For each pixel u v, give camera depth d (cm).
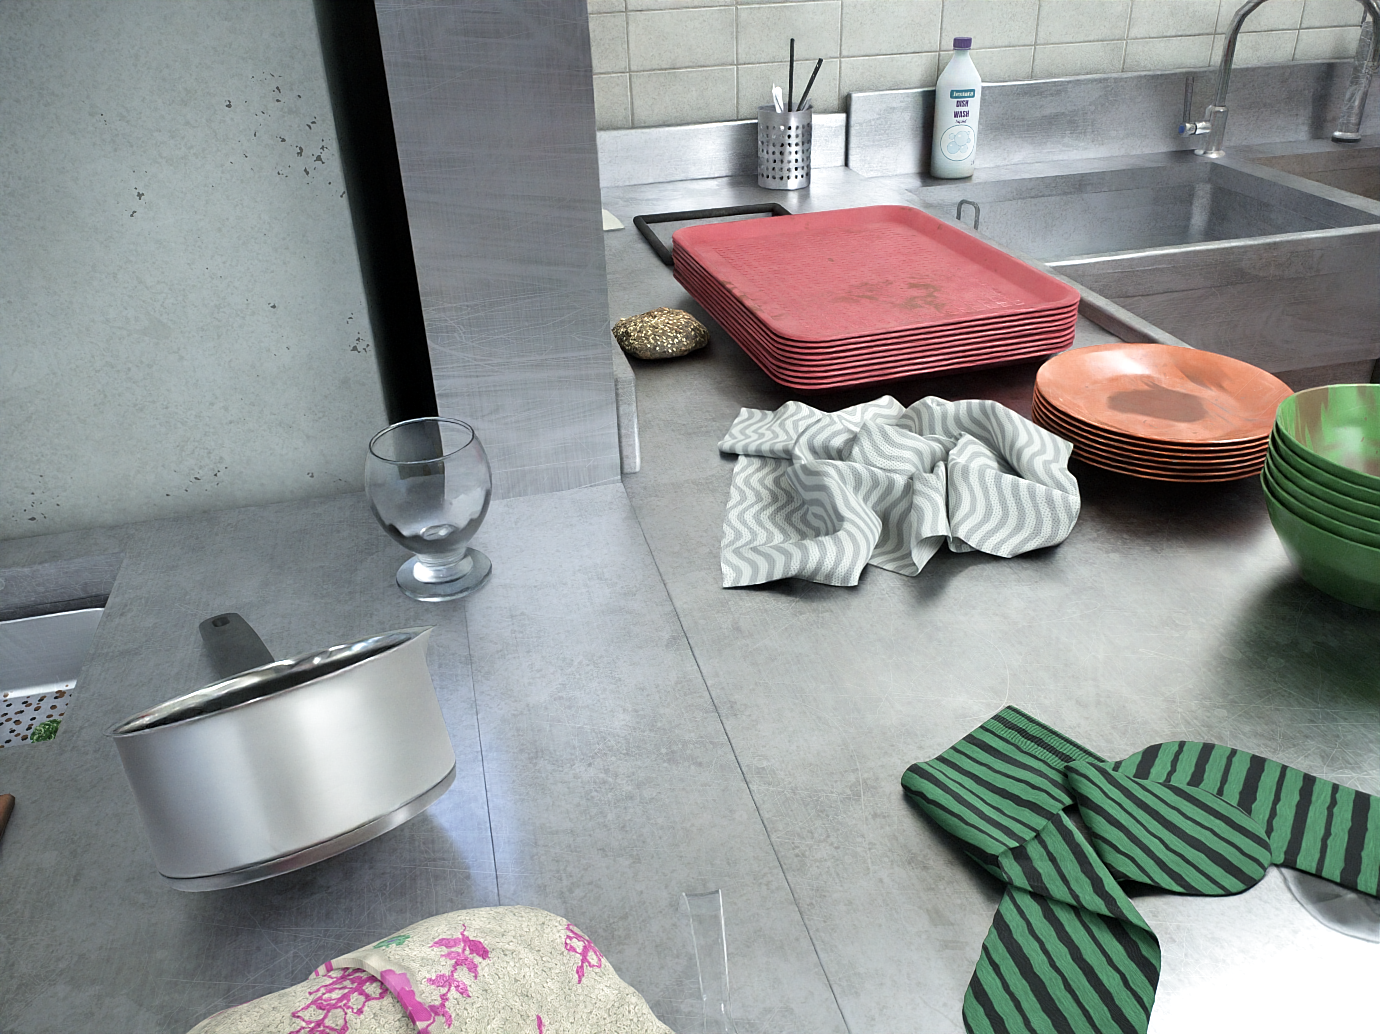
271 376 98.0
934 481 89.5
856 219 154.4
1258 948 55.7
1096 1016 52.5
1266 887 59.0
